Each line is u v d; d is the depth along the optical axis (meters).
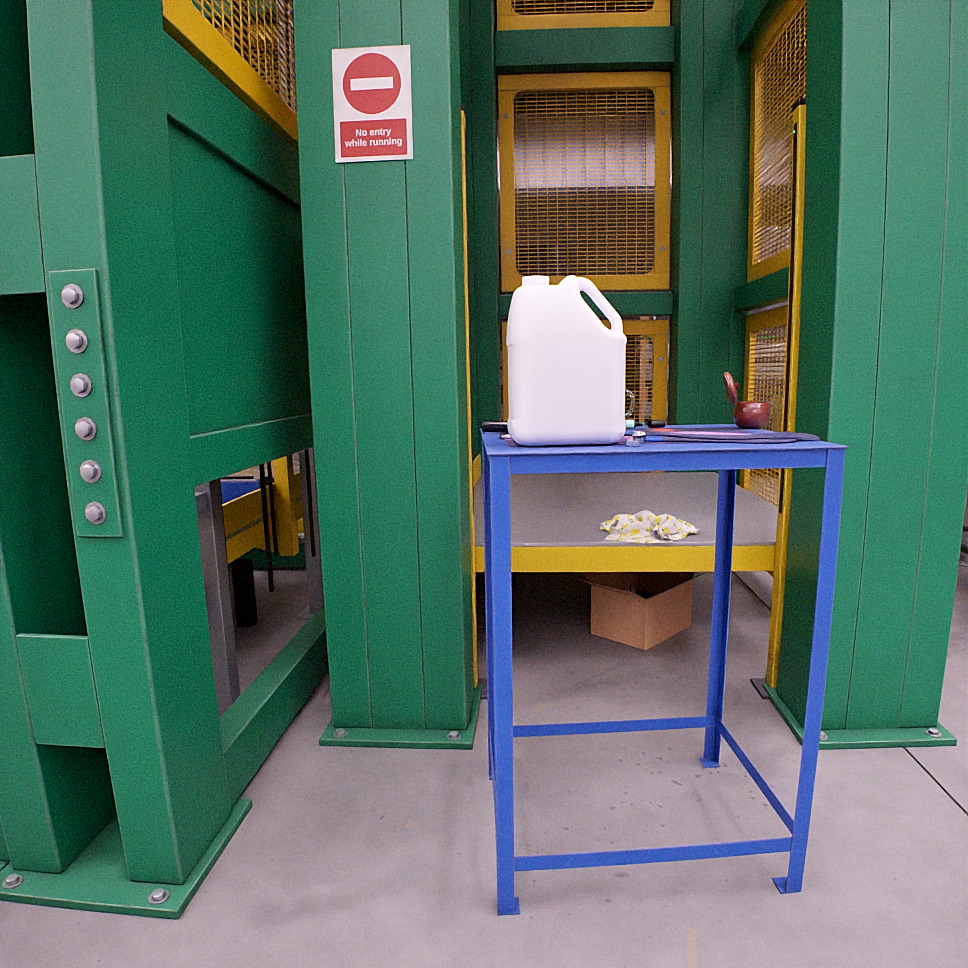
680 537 1.990
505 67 3.229
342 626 1.724
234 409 1.515
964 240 1.474
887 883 1.183
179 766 1.202
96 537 1.081
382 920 1.146
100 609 1.104
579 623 2.560
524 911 1.163
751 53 2.991
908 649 1.651
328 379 1.616
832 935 1.075
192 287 1.321
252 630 2.529
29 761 1.167
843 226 1.487
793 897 1.167
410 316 1.580
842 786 1.491
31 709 1.149
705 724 1.607
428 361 1.595
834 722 1.695
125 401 1.058
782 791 1.485
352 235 1.555
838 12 1.426
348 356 1.603
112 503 1.061
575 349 1.043
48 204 0.992
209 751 1.318
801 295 1.717
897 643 1.650
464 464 1.742
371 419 1.628
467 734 1.737
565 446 1.088
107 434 1.041
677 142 3.171
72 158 0.978
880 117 1.440
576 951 1.072
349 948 1.084
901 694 1.673
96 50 0.958
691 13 3.003
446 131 1.502
